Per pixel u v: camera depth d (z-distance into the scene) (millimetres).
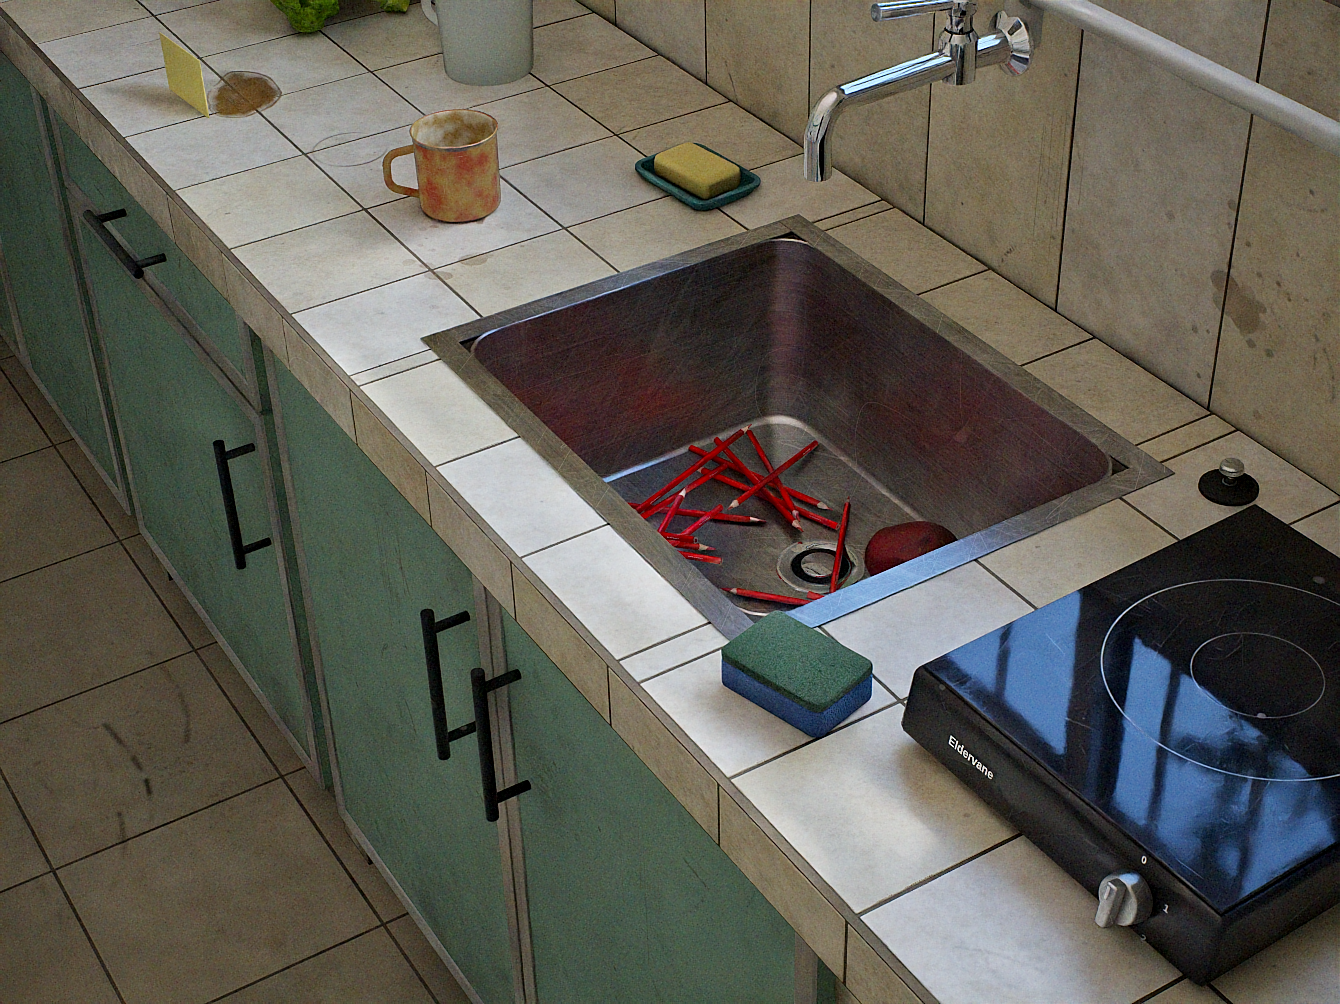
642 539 1661
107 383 2864
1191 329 1787
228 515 2300
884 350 1984
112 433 2908
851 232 2060
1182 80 1696
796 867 1372
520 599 1654
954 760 1416
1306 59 1573
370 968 2413
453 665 1924
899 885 1356
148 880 2534
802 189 2135
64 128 2548
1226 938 1250
